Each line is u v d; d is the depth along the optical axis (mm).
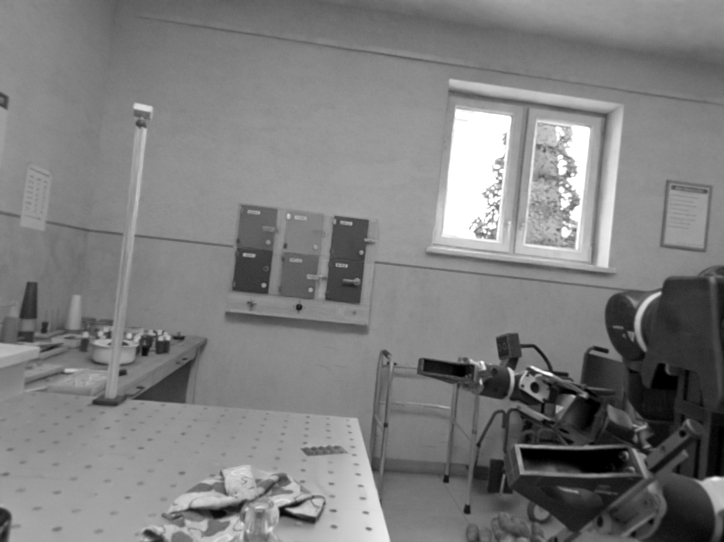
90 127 2850
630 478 349
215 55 3052
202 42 3044
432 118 3181
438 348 3177
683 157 3347
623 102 3307
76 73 2634
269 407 3072
